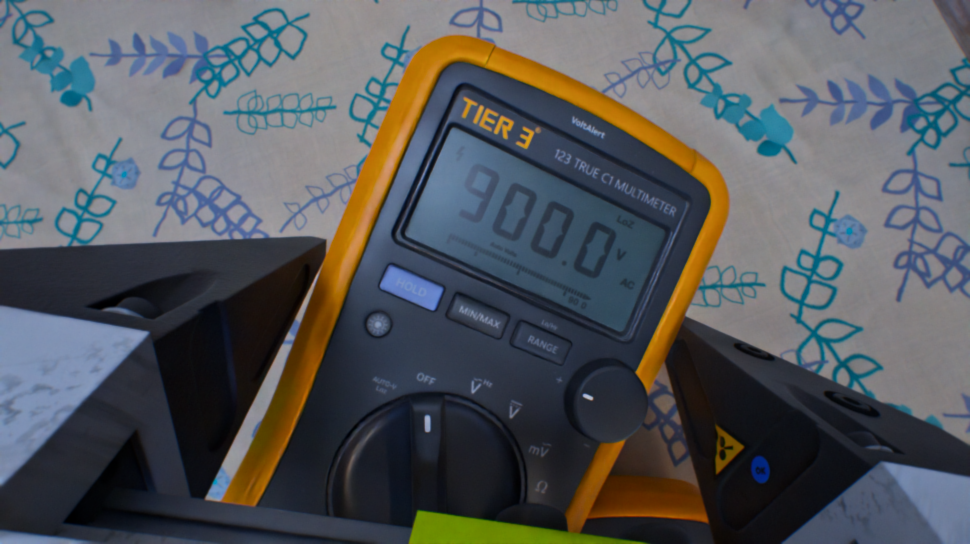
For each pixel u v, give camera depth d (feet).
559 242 0.345
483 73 0.325
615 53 0.778
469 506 0.347
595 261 0.350
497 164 0.337
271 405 0.326
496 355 0.336
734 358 0.305
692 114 0.759
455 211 0.334
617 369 0.333
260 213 0.767
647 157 0.345
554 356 0.336
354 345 0.321
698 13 0.781
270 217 0.766
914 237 0.720
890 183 0.732
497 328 0.330
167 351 0.172
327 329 0.318
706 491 0.295
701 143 0.752
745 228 0.732
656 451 0.694
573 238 0.347
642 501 0.576
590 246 0.349
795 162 0.742
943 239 0.718
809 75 0.759
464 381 0.332
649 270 0.356
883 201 0.729
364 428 0.327
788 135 0.748
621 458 0.695
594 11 0.789
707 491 0.294
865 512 0.194
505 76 0.328
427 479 0.311
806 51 0.765
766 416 0.259
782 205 0.734
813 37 0.768
